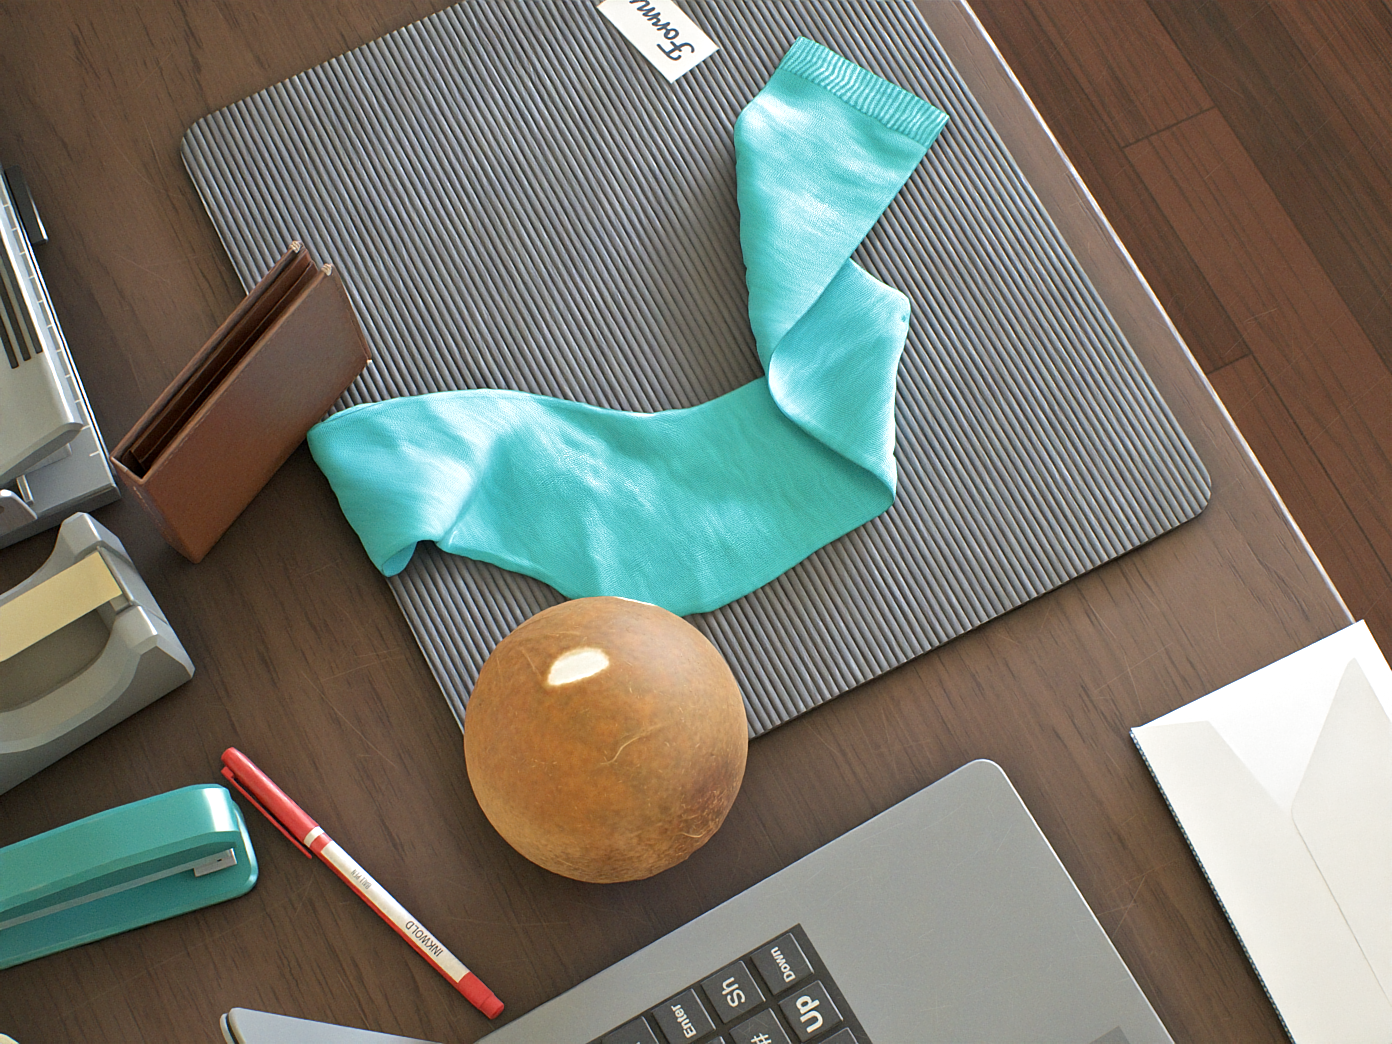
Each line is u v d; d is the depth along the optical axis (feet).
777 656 3.412
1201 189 6.399
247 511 3.495
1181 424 3.539
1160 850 3.337
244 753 3.381
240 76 3.725
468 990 3.251
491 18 3.740
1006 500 3.486
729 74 3.708
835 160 3.647
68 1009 3.264
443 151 3.665
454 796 3.362
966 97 3.696
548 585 3.445
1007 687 3.412
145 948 3.292
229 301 3.601
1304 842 3.324
